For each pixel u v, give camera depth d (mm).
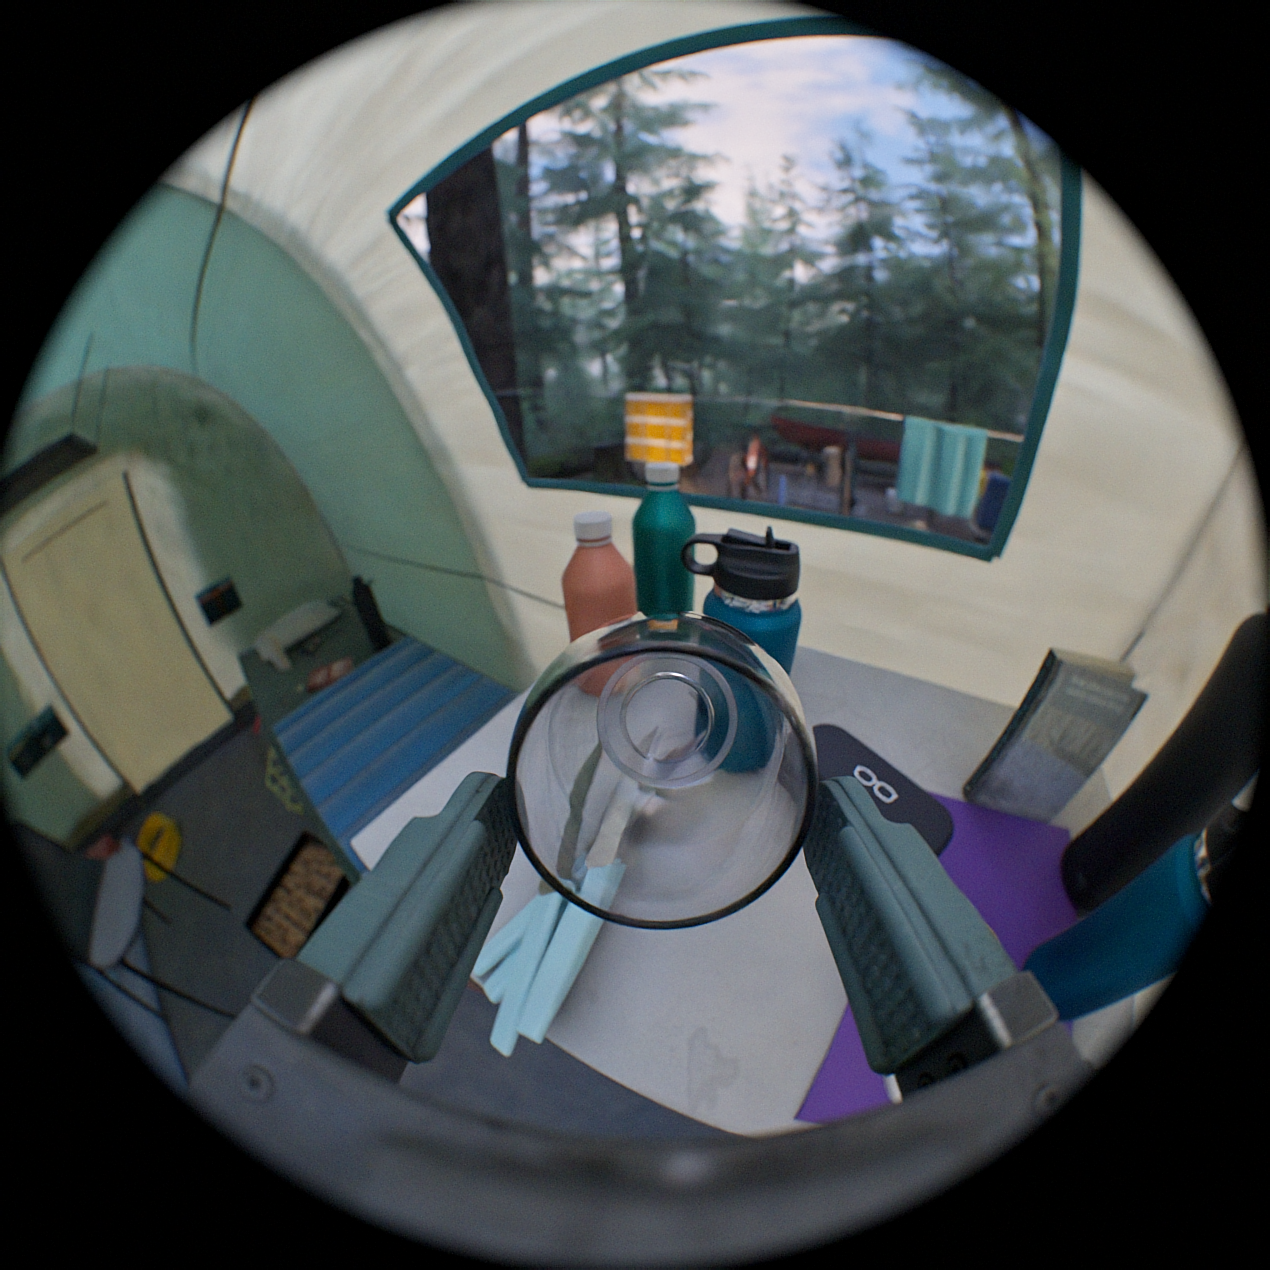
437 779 336
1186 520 130
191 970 454
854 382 320
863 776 266
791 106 106
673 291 328
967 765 290
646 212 254
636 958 204
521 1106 453
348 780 779
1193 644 133
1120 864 101
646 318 368
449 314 462
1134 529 197
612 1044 153
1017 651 406
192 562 1145
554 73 111
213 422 1038
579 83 122
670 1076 133
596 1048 151
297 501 1581
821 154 141
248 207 210
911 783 250
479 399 602
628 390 462
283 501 1511
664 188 223
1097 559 256
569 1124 420
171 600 1076
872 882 55
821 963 182
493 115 159
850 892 65
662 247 287
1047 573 317
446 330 497
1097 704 154
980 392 247
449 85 111
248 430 1217
